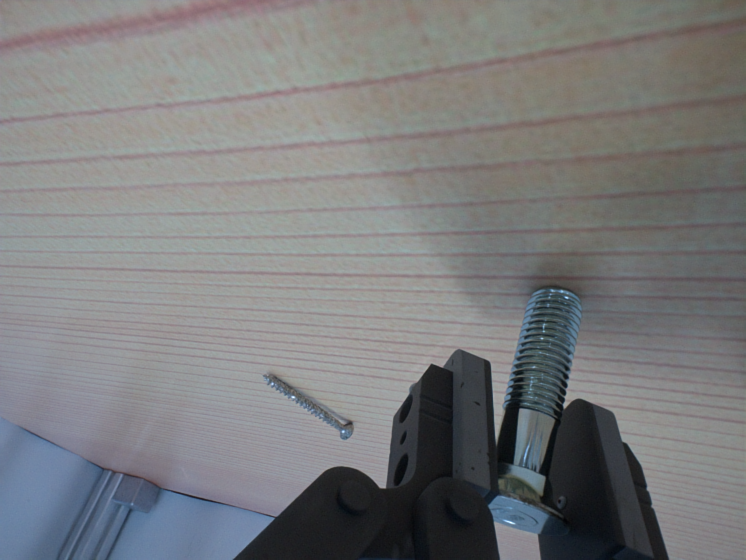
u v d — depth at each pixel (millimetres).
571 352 147
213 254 197
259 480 485
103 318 283
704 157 111
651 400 186
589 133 113
